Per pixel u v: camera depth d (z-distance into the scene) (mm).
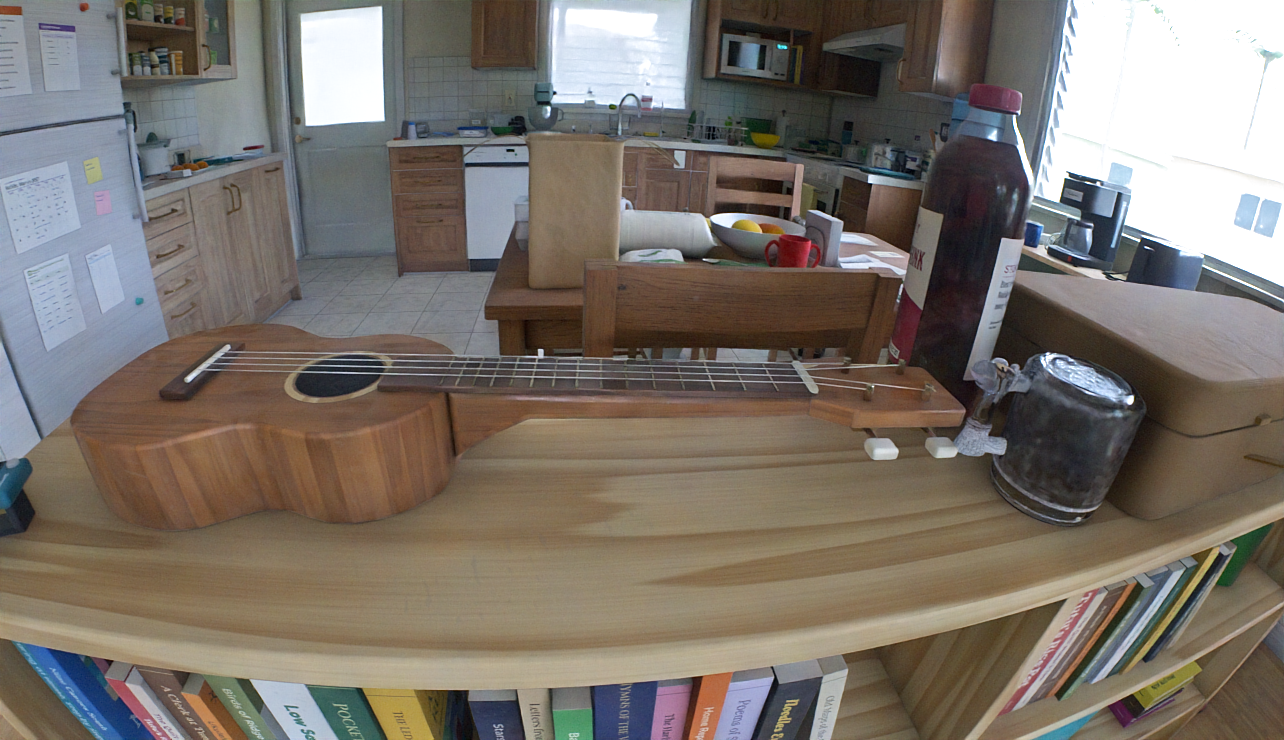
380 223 4060
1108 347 342
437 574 270
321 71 3467
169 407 273
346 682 223
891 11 2636
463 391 314
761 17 3351
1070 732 599
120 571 230
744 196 2265
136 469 242
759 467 374
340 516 290
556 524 313
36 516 248
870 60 3283
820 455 391
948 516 332
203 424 262
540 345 1142
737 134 4057
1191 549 311
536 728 322
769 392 330
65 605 201
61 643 193
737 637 249
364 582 258
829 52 3388
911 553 302
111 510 263
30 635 189
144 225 1661
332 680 221
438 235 3533
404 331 2793
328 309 3032
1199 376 279
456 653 229
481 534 300
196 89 2514
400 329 2814
